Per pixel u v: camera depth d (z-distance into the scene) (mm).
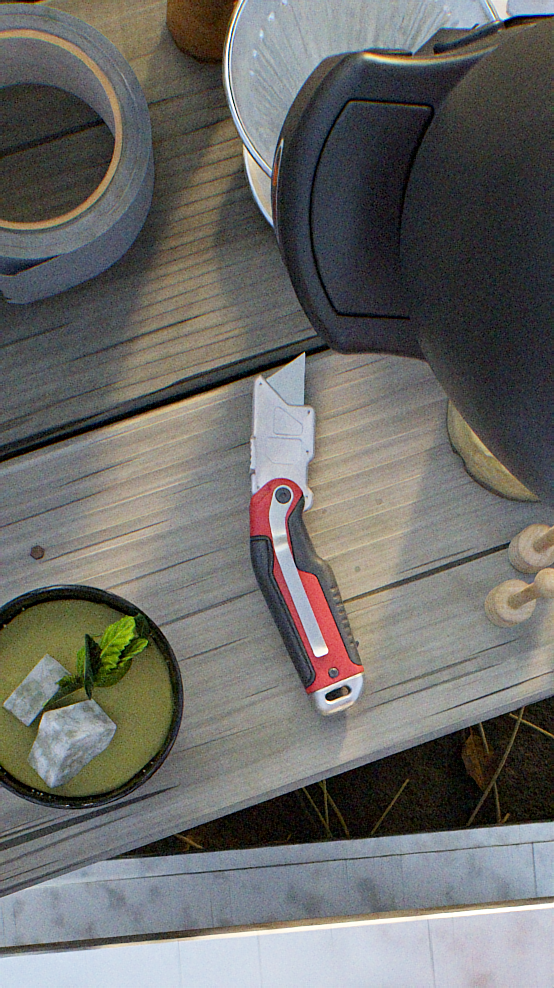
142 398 719
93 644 582
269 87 648
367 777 1564
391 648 738
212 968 714
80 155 708
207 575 727
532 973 731
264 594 715
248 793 736
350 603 735
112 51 664
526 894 1437
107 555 721
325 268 334
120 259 713
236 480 725
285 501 708
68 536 719
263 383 711
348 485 731
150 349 717
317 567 711
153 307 716
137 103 666
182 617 727
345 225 330
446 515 737
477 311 257
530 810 1584
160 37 708
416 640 739
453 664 742
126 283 714
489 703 745
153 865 1410
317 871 1415
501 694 745
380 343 344
